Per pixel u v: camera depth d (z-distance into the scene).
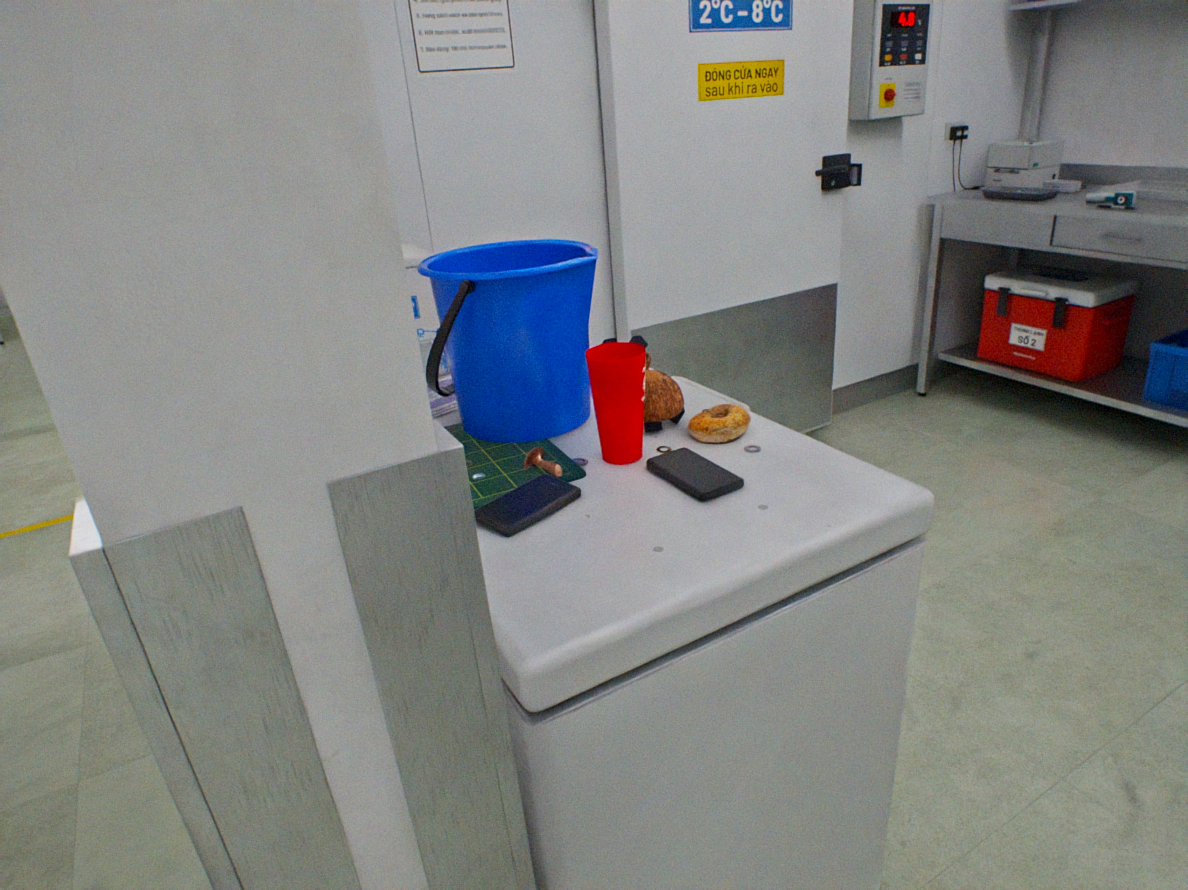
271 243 0.253
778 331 2.902
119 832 1.592
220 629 0.286
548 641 0.743
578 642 0.742
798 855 1.085
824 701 0.984
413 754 0.351
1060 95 3.212
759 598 0.847
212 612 0.282
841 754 1.051
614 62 2.223
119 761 1.777
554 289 1.095
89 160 0.221
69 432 0.241
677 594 0.799
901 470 2.838
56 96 0.212
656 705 0.819
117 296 0.236
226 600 0.283
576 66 2.270
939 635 1.985
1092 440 2.952
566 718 0.756
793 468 1.043
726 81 2.433
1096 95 3.091
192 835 0.307
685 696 0.838
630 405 1.048
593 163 2.401
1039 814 1.480
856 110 2.803
